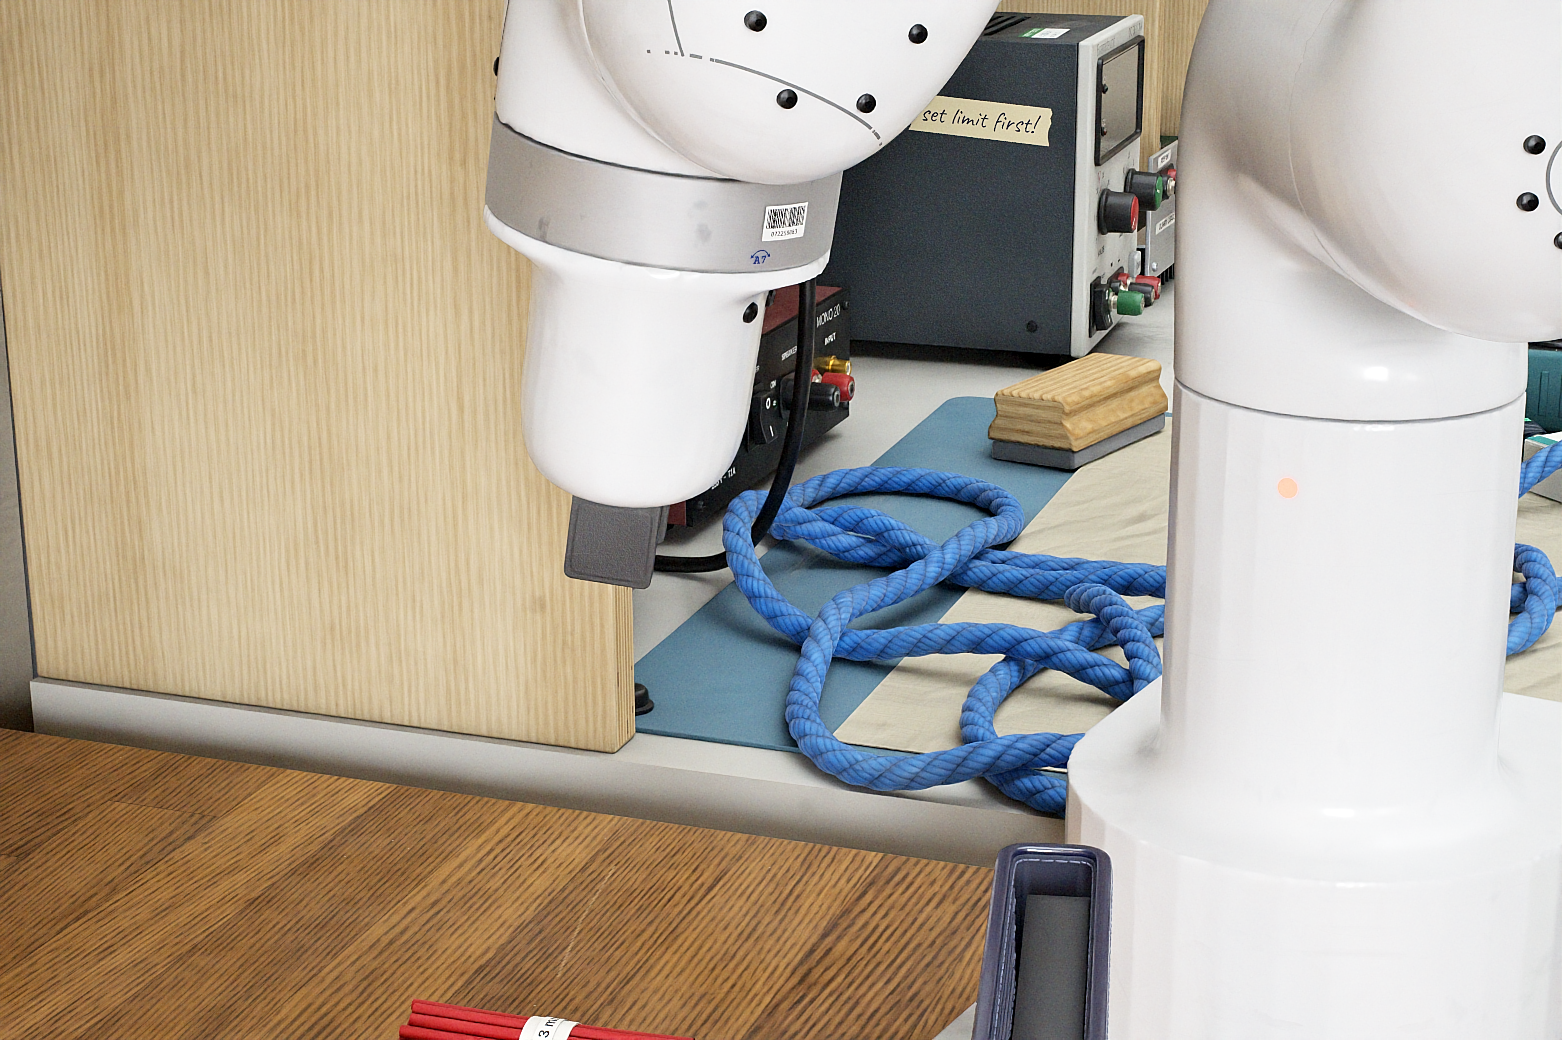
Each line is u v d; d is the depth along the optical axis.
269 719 0.919
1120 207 1.367
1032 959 0.375
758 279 0.562
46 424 0.920
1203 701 0.612
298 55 0.847
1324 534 0.583
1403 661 0.590
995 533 1.046
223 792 0.851
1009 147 1.353
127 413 0.908
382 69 0.839
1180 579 0.615
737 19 0.490
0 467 0.979
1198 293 0.595
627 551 0.600
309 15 0.842
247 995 0.717
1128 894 0.612
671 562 1.061
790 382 1.177
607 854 0.804
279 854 0.805
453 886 0.783
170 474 0.909
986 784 0.855
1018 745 0.831
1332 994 0.590
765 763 0.873
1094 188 1.358
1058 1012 0.359
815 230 0.571
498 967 0.732
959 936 0.749
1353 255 0.503
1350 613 0.587
